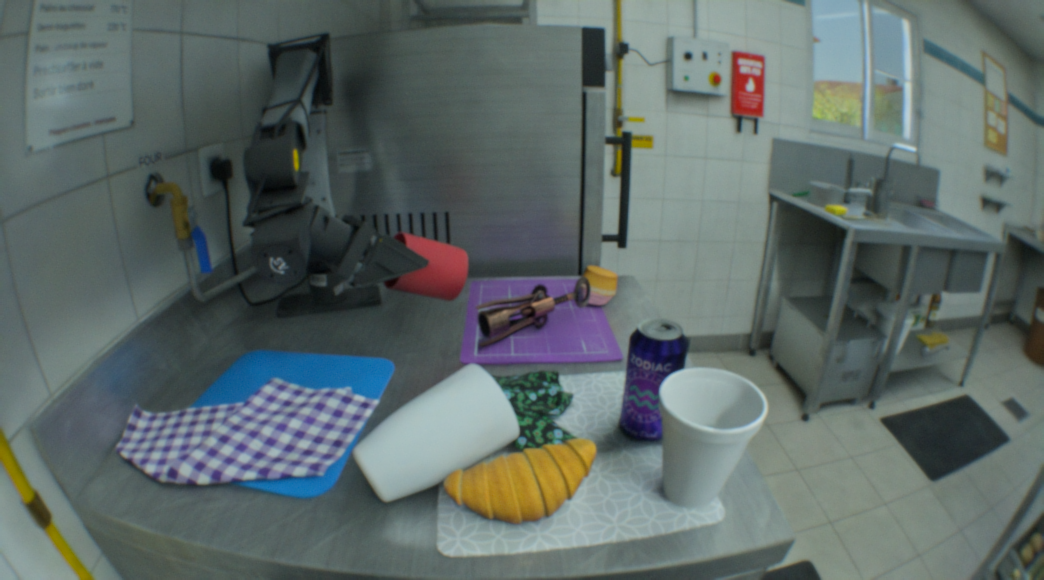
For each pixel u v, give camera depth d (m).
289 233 0.488
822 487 1.447
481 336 0.711
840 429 1.735
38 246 0.338
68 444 0.349
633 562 0.345
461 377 0.441
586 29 0.802
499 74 0.835
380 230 0.947
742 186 2.113
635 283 0.904
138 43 0.466
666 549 0.354
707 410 0.417
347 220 0.634
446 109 0.859
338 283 0.807
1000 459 1.228
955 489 1.207
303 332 0.731
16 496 0.255
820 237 2.209
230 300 0.765
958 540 0.974
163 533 0.337
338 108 0.851
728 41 1.847
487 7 1.771
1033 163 1.905
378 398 0.567
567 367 0.633
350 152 0.885
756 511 0.378
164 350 0.566
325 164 0.725
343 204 0.925
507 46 0.815
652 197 2.138
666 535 0.368
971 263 1.617
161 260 0.593
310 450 0.468
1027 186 1.993
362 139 0.876
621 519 0.387
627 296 0.847
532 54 0.821
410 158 0.894
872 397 1.816
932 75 1.798
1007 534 0.585
